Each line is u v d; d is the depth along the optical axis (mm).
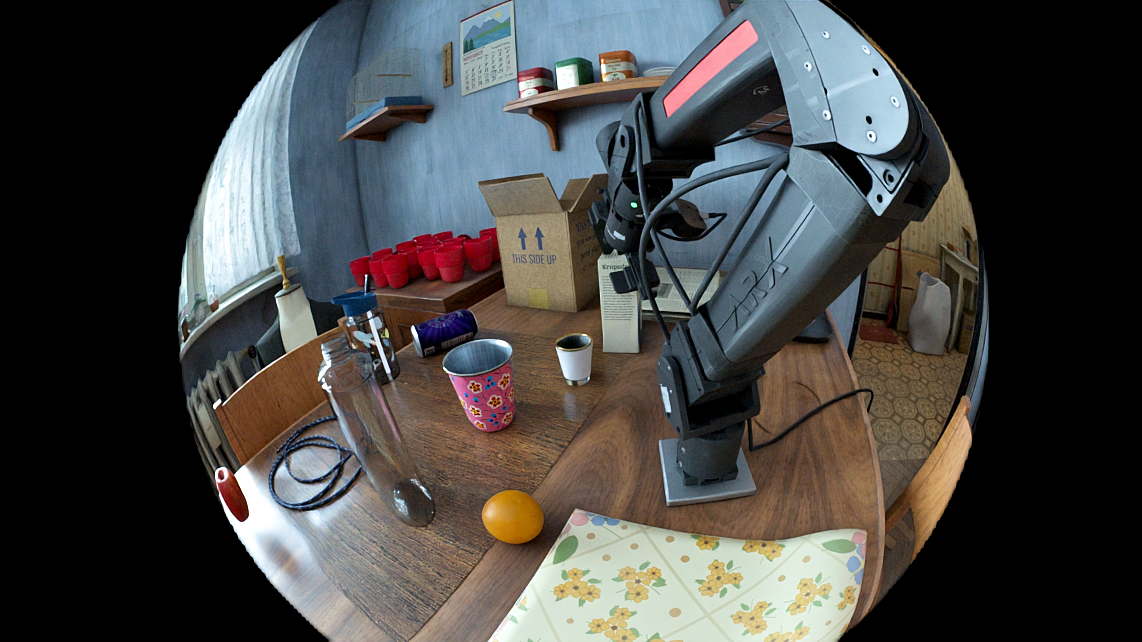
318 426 421
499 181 780
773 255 161
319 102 1078
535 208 674
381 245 1569
